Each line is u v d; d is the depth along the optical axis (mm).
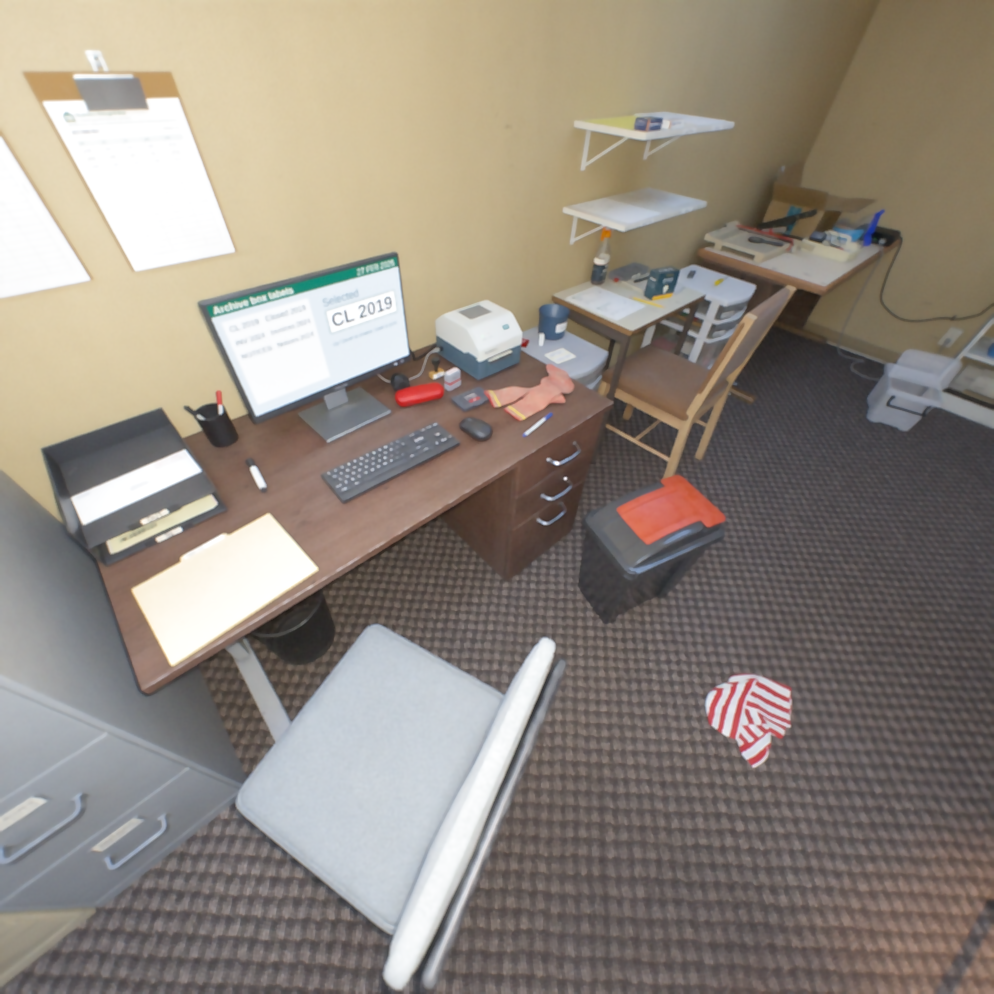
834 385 2937
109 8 744
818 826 1262
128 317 994
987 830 1270
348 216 1190
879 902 1154
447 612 1683
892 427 2630
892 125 2610
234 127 934
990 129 2362
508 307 1813
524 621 1669
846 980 1054
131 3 756
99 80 758
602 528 1428
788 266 2370
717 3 1647
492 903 1124
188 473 1027
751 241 2461
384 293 1163
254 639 1581
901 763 1382
